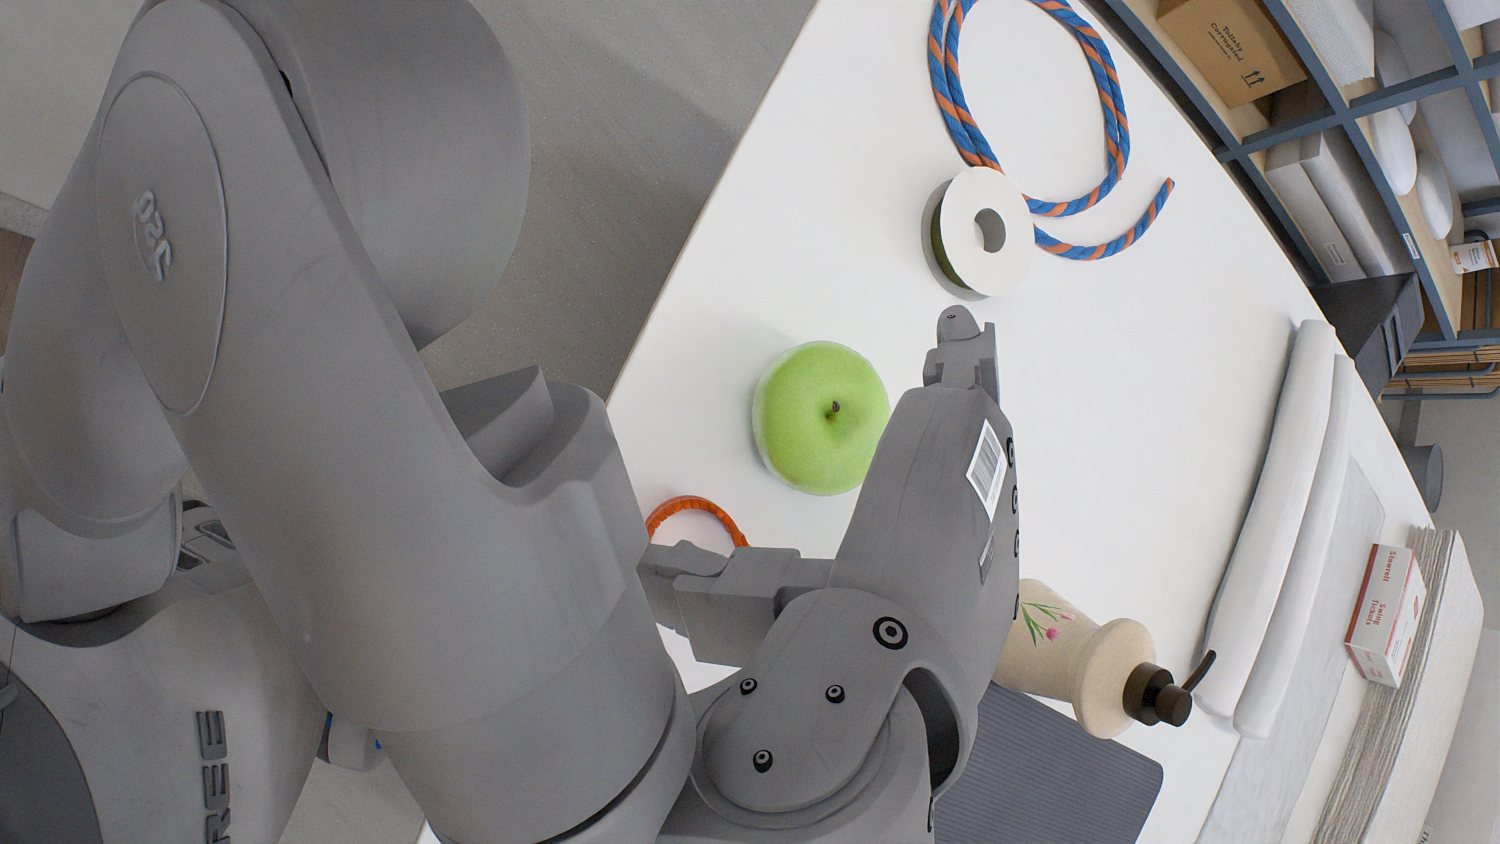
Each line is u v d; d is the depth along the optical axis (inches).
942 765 6.48
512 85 4.28
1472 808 23.25
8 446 4.11
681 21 52.01
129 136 2.39
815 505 17.28
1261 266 22.44
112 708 5.95
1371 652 23.09
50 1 23.47
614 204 50.69
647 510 16.18
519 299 48.84
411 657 3.14
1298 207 64.69
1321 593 23.87
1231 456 21.73
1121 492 20.06
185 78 2.35
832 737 4.85
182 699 7.27
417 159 3.33
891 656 5.53
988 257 17.42
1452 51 33.98
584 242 50.11
